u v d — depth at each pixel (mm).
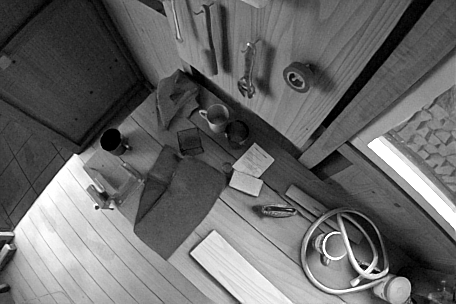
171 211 878
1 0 730
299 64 438
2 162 1890
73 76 1403
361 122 496
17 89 1102
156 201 893
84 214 1749
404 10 235
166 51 1122
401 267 798
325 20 343
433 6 213
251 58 519
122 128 982
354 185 833
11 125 1995
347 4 291
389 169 558
